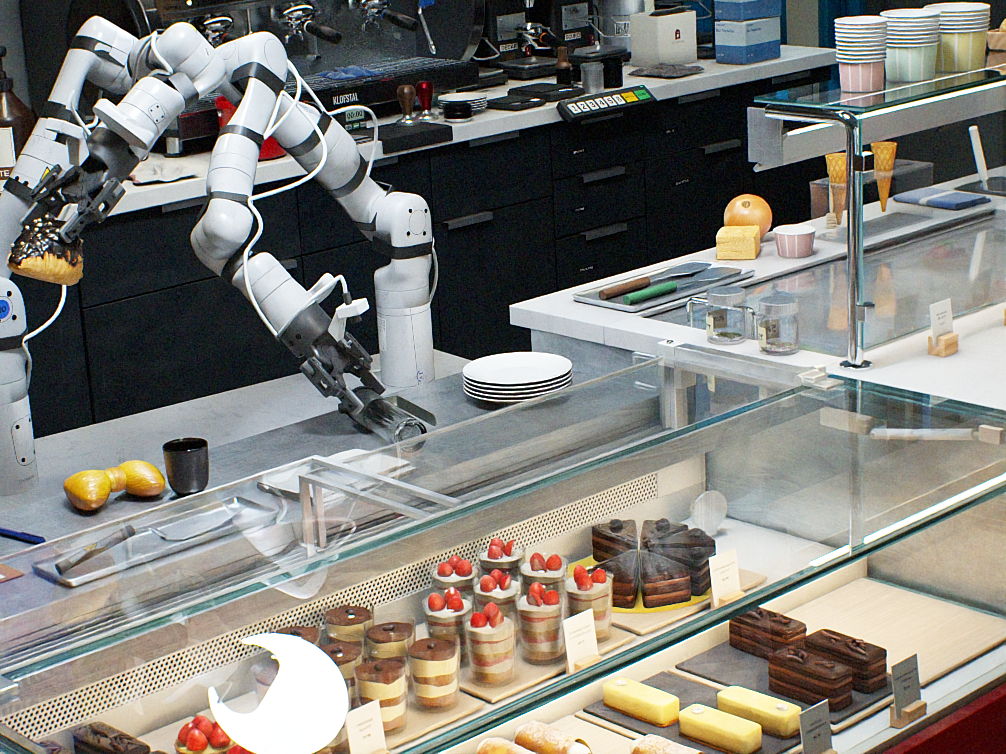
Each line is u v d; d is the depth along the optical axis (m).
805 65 5.670
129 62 3.046
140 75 2.993
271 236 4.567
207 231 3.020
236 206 3.033
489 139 4.936
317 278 4.675
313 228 4.643
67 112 2.761
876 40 2.900
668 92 5.315
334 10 5.085
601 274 5.303
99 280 4.283
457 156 4.900
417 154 4.814
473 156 4.934
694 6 6.584
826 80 5.791
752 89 5.582
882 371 2.902
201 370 4.499
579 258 5.239
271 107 3.168
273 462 2.932
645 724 2.493
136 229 4.324
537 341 3.348
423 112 4.940
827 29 7.056
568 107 5.033
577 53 5.655
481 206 4.979
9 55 4.889
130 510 2.769
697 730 2.432
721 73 5.442
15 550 2.644
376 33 5.187
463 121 4.887
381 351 3.559
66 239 2.747
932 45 2.982
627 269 5.366
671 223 5.452
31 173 3.081
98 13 4.606
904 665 2.469
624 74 5.502
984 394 2.773
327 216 4.664
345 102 4.861
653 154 5.360
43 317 4.207
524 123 4.988
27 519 2.756
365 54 5.175
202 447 2.786
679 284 3.390
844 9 7.070
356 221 3.497
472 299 5.011
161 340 4.414
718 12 5.575
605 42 5.821
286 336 3.035
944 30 3.044
